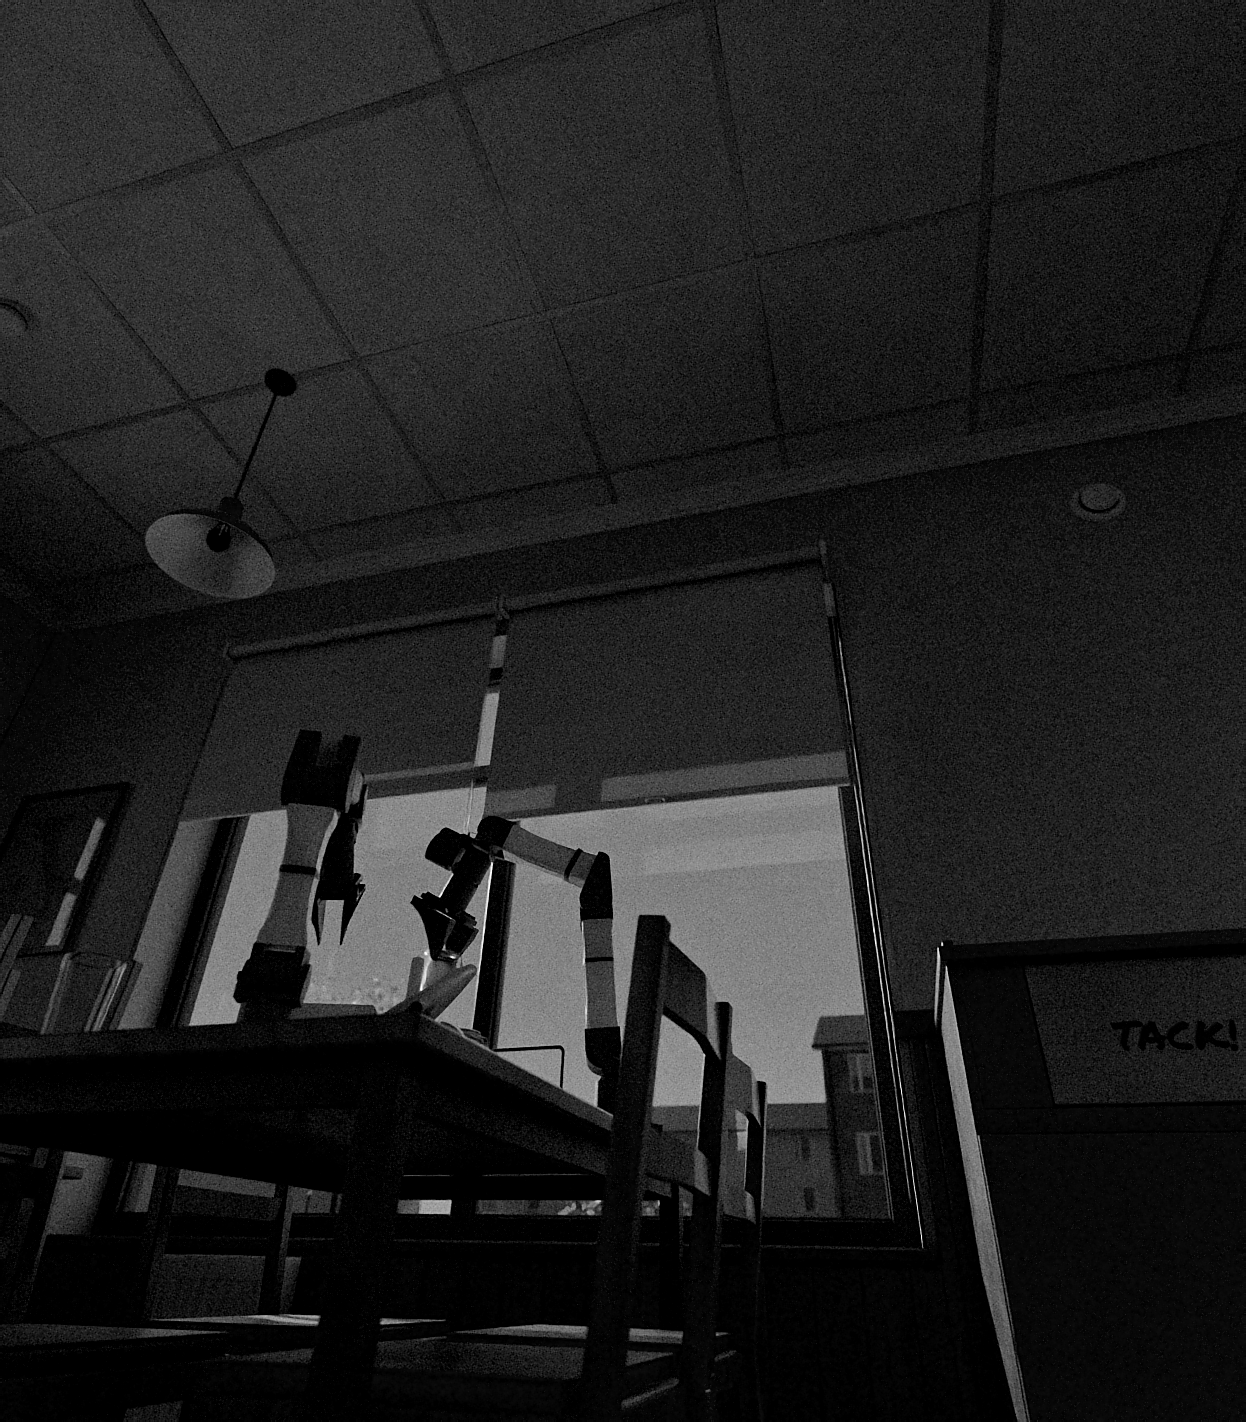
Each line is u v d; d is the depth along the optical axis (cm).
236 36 193.0
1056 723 225.4
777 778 234.4
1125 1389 113.9
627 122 205.7
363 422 280.8
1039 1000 143.1
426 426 281.5
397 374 265.4
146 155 214.2
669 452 288.2
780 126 205.7
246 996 109.9
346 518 316.9
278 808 275.8
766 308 244.6
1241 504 245.6
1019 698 232.0
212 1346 114.7
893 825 222.5
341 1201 77.4
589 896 161.7
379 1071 82.8
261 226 228.3
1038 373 259.9
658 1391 90.5
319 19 190.0
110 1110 90.2
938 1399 161.0
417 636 302.8
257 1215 176.2
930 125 204.7
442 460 293.2
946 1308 167.7
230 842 303.1
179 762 306.0
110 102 204.5
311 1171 166.2
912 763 230.3
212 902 291.1
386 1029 81.7
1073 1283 121.0
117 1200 242.5
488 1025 240.5
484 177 216.7
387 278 239.6
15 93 203.4
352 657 305.9
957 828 217.6
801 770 233.8
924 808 222.7
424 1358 87.7
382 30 191.4
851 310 244.4
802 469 292.3
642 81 198.5
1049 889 203.9
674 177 215.8
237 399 274.4
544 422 279.2
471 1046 90.6
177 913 283.4
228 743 298.9
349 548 330.1
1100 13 185.8
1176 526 247.4
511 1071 98.8
